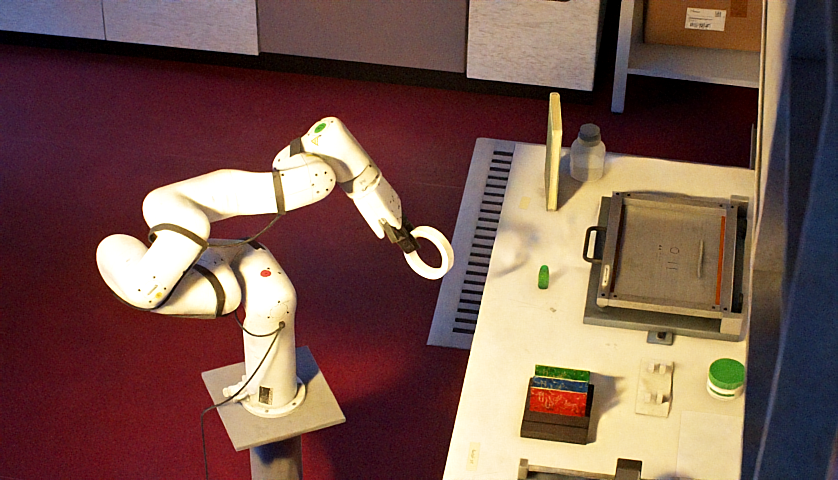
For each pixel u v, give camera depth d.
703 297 3.629
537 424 3.384
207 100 5.418
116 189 5.099
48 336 4.649
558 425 3.388
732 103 5.453
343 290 4.802
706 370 3.527
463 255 4.907
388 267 4.873
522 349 3.563
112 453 4.351
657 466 3.337
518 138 5.304
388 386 4.539
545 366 3.420
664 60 5.317
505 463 3.337
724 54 5.347
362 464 4.342
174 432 4.408
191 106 5.395
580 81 5.294
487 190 5.116
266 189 3.263
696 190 3.941
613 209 3.802
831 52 1.721
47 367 4.565
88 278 4.819
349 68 5.482
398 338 4.669
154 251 3.167
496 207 5.061
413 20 5.251
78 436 4.390
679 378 3.509
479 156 5.230
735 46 5.356
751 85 5.253
